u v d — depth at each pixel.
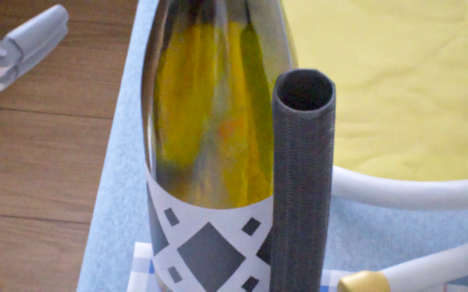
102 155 1.873
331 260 0.721
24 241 1.777
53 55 1.996
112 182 0.755
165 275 0.670
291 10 0.843
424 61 0.816
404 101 0.795
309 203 0.569
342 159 0.765
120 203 0.745
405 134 0.778
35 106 1.930
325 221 0.587
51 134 1.897
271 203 0.615
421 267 0.695
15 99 1.939
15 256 1.760
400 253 0.724
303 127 0.532
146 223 0.736
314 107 0.557
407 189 0.714
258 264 0.647
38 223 1.796
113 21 2.043
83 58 1.992
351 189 0.727
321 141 0.541
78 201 1.821
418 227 0.735
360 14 0.842
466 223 0.737
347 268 0.717
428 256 0.703
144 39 0.827
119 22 2.041
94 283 0.710
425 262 0.698
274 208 0.589
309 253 0.598
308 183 0.558
